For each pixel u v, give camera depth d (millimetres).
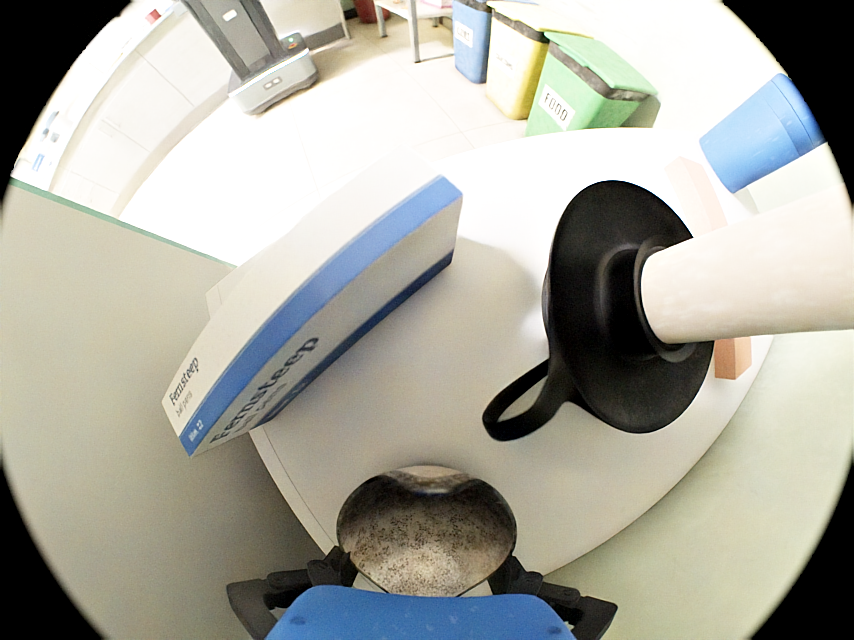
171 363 147
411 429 135
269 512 178
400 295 119
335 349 116
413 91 788
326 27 663
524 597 59
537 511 131
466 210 137
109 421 68
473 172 138
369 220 68
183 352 165
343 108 797
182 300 179
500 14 328
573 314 103
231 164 814
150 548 50
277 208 791
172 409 69
